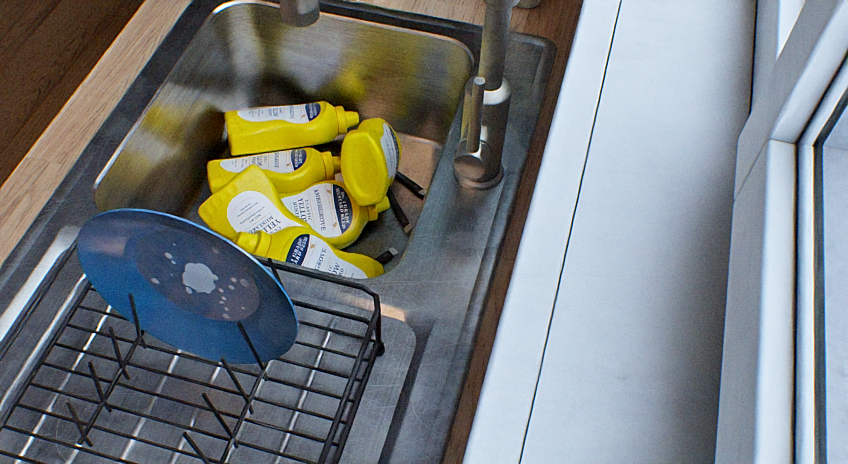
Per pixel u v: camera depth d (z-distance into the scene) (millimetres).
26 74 2366
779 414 400
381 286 831
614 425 516
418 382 768
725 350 487
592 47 729
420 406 754
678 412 521
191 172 1117
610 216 615
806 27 481
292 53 1153
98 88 1003
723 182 636
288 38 1134
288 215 989
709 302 571
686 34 740
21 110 2280
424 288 830
